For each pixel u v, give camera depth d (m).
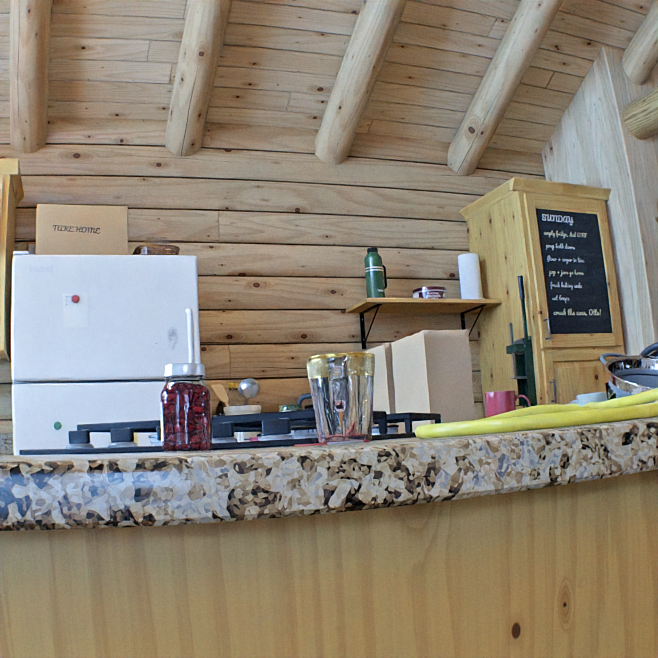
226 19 3.279
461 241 4.348
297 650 0.365
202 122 3.750
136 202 3.766
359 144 4.232
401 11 3.403
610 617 0.430
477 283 4.085
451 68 3.968
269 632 0.362
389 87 4.011
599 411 0.555
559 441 0.383
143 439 2.824
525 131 4.483
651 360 1.622
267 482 0.330
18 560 0.328
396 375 2.789
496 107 4.015
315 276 4.035
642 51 3.848
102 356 2.823
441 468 0.358
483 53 3.911
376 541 0.389
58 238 2.992
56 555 0.335
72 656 0.328
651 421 0.412
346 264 4.079
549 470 0.379
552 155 4.547
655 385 1.609
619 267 3.979
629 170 3.858
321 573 0.376
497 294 4.060
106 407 2.797
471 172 4.429
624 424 0.405
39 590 0.329
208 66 3.442
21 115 3.406
